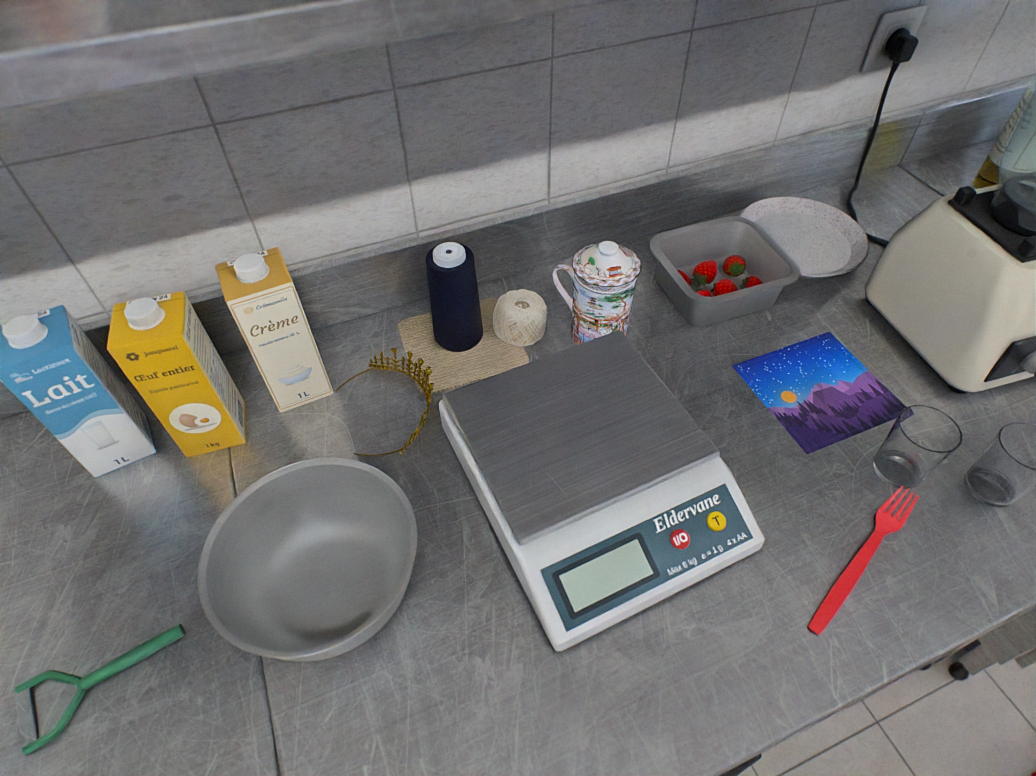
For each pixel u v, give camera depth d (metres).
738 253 0.993
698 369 0.862
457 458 0.774
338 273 0.862
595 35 0.792
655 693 0.603
